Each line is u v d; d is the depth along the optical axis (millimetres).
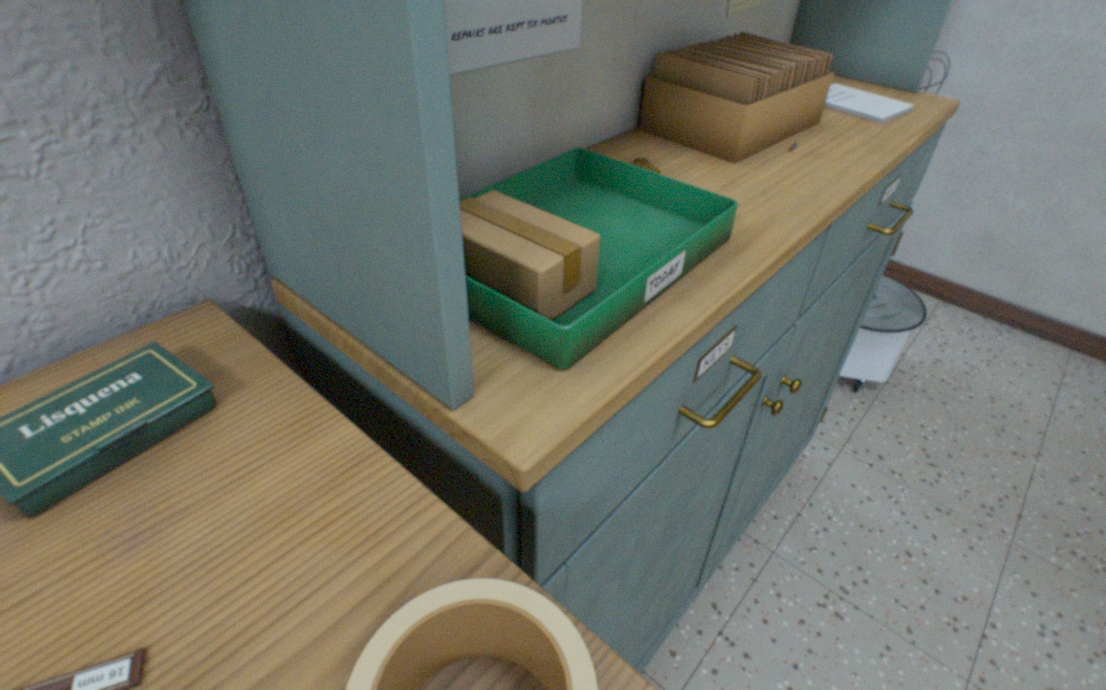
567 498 452
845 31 1048
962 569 1325
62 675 266
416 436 468
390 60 278
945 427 1663
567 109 722
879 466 1546
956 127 1896
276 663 276
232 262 508
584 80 723
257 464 364
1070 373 1863
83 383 384
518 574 314
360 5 275
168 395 378
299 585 305
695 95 753
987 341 1978
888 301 1659
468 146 628
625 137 812
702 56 788
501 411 406
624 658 911
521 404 411
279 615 293
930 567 1326
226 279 510
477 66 590
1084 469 1562
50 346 432
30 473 329
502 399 415
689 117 772
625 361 450
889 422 1670
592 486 481
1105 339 1881
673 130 797
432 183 305
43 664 272
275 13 326
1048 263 1897
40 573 306
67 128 387
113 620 289
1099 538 1400
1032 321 1992
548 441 386
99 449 335
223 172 471
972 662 1170
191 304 497
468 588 257
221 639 283
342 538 327
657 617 973
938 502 1465
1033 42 1687
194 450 370
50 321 426
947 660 1171
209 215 477
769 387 841
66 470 332
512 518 439
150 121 420
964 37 1782
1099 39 1598
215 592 301
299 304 497
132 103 407
